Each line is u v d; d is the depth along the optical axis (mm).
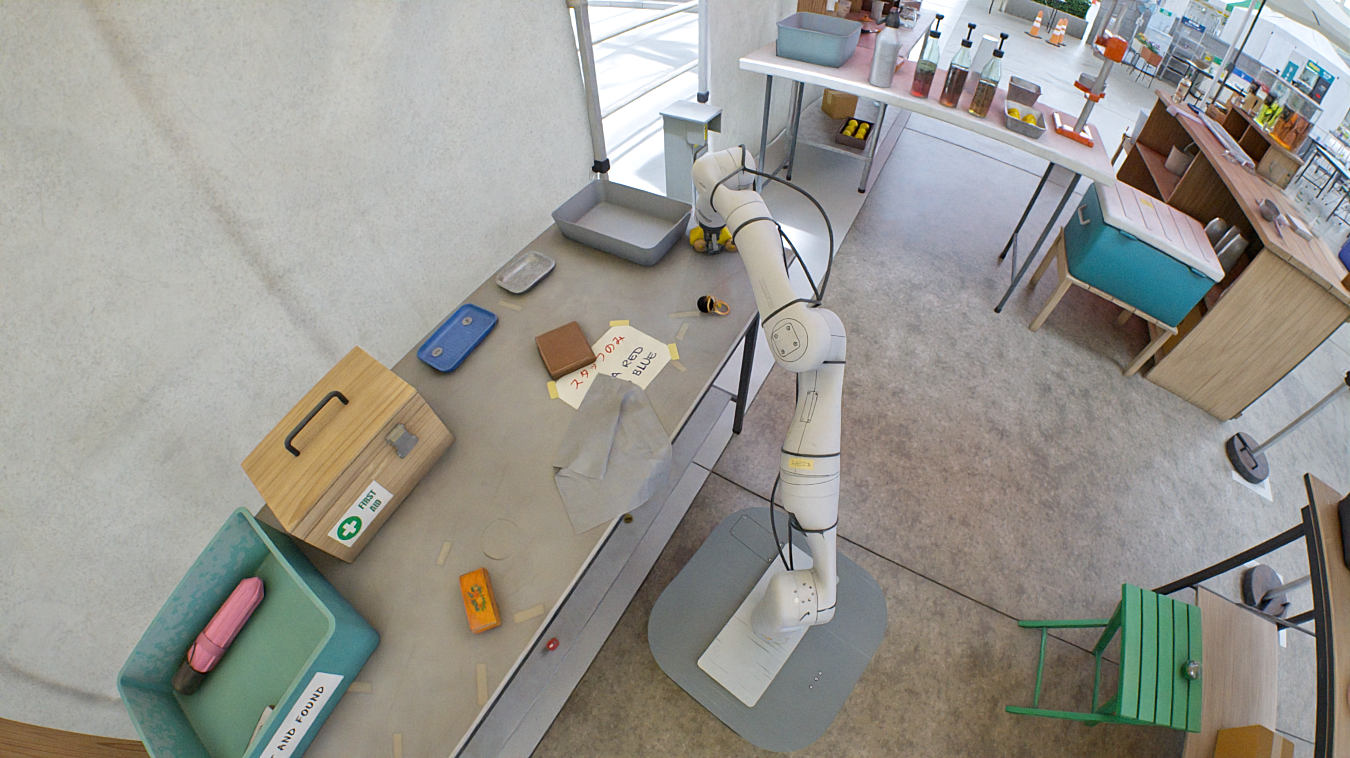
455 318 945
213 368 680
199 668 477
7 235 286
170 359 593
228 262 640
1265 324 1152
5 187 265
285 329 793
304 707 452
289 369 832
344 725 496
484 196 1145
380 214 896
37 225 327
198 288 606
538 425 795
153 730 368
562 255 1069
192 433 661
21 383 348
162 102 428
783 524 1085
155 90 412
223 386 709
